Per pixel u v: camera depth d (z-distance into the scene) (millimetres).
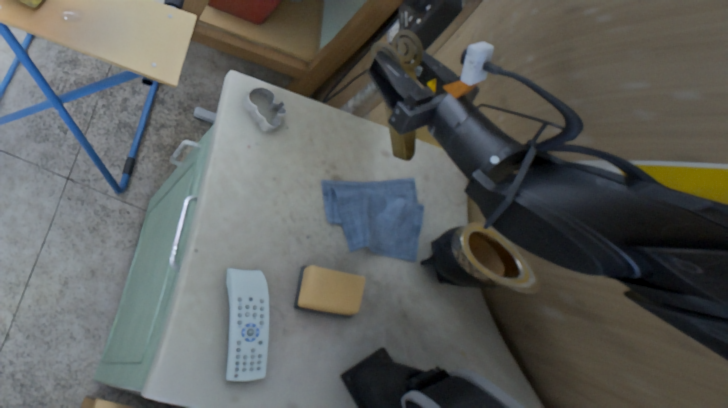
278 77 1979
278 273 721
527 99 766
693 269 342
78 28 1076
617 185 367
